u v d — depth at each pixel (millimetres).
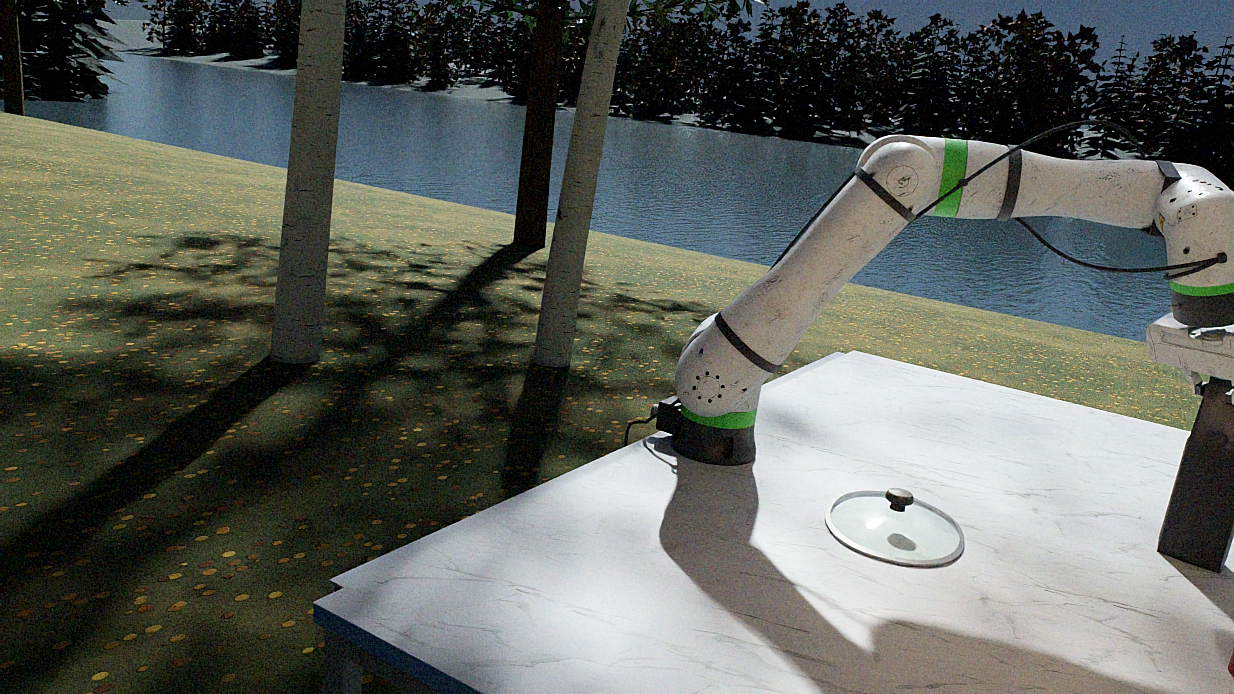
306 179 4764
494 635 1063
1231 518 1440
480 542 1274
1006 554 1436
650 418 1730
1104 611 1292
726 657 1075
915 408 2147
